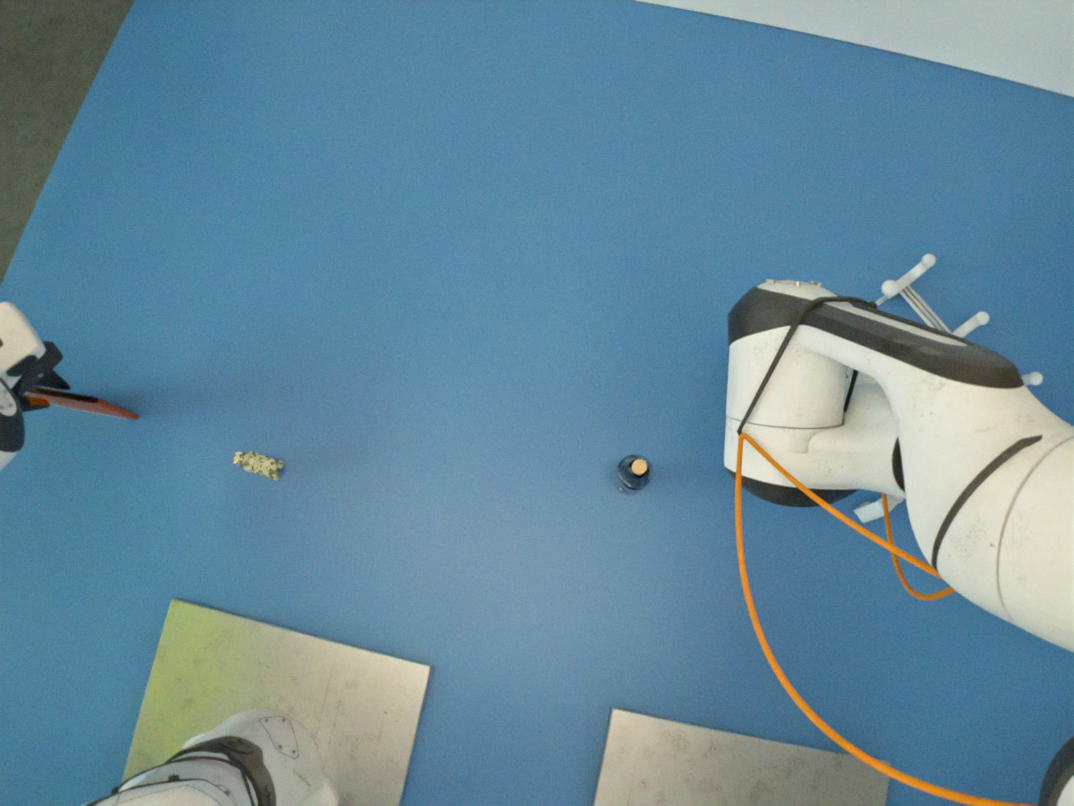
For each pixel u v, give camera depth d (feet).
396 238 2.993
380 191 3.051
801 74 3.182
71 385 2.851
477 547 2.667
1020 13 2.802
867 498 2.691
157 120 3.173
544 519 2.690
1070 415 2.760
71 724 2.511
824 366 1.741
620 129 3.113
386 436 2.778
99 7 6.975
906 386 1.333
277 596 2.629
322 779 2.391
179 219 3.037
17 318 2.113
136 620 2.609
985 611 2.574
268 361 2.863
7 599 2.630
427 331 2.885
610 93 3.163
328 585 2.637
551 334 2.875
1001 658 2.529
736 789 2.398
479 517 2.695
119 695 2.539
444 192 3.045
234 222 3.027
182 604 2.581
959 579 1.172
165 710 2.484
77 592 2.637
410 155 3.095
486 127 3.125
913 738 2.466
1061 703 2.480
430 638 2.586
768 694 2.518
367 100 3.173
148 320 2.918
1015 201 3.009
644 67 3.197
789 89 3.161
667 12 3.279
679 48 3.224
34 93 6.710
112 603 2.625
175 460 2.765
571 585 2.627
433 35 3.261
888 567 2.624
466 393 2.818
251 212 3.037
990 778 2.422
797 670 2.537
